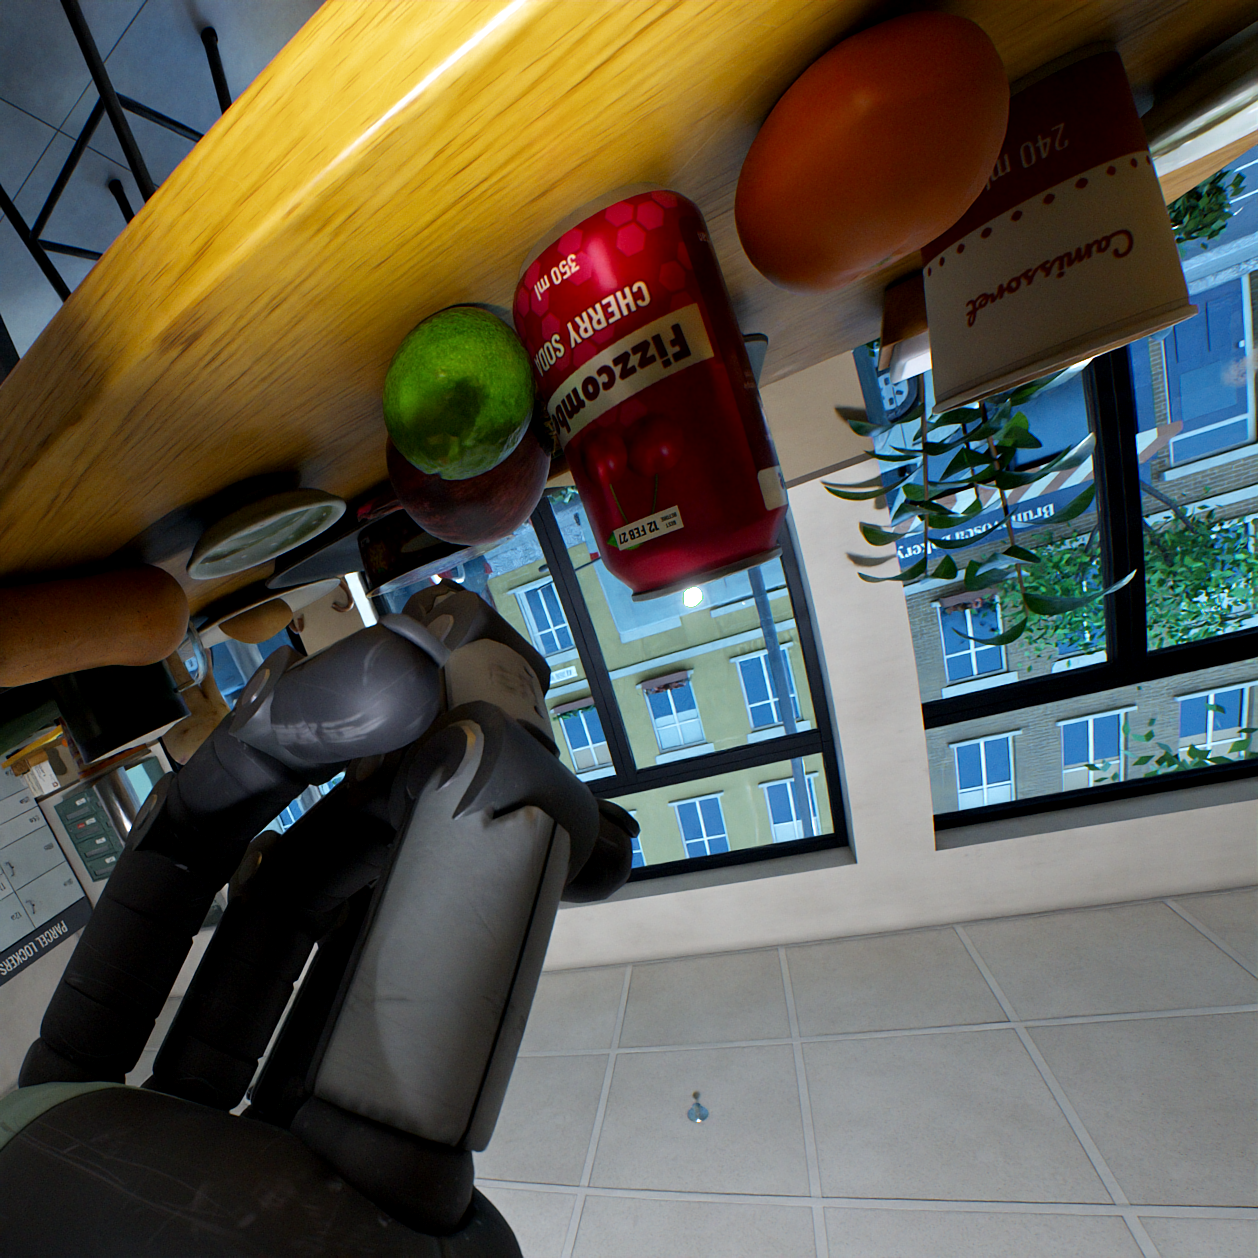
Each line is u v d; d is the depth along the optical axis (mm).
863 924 1977
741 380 156
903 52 97
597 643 2180
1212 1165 909
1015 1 104
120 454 202
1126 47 128
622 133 122
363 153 107
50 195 722
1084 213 138
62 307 152
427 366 175
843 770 1839
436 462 189
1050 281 149
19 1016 4002
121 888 105
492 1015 68
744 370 157
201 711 737
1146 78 146
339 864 109
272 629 639
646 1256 1365
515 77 98
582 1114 1890
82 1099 76
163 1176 57
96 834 3371
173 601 326
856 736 1753
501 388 175
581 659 2216
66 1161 64
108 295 144
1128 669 1402
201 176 120
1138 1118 1051
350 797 104
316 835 109
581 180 137
